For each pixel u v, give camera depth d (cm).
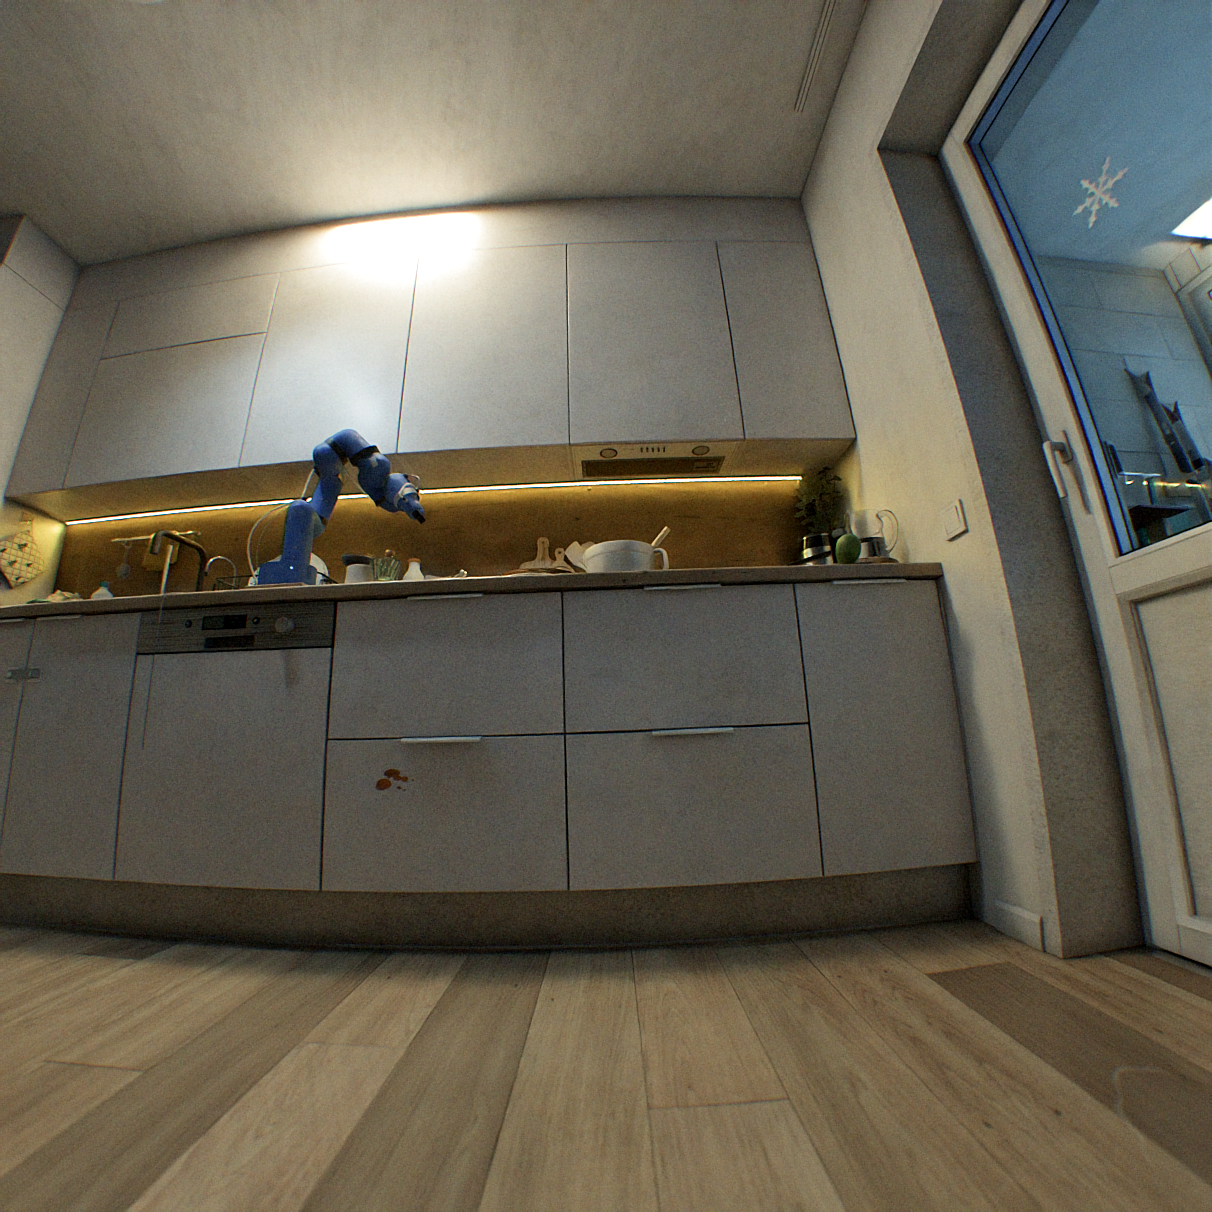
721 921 119.4
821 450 180.3
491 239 193.6
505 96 157.9
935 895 119.8
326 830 119.3
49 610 130.1
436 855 118.1
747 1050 74.0
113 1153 50.3
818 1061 69.6
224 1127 56.0
